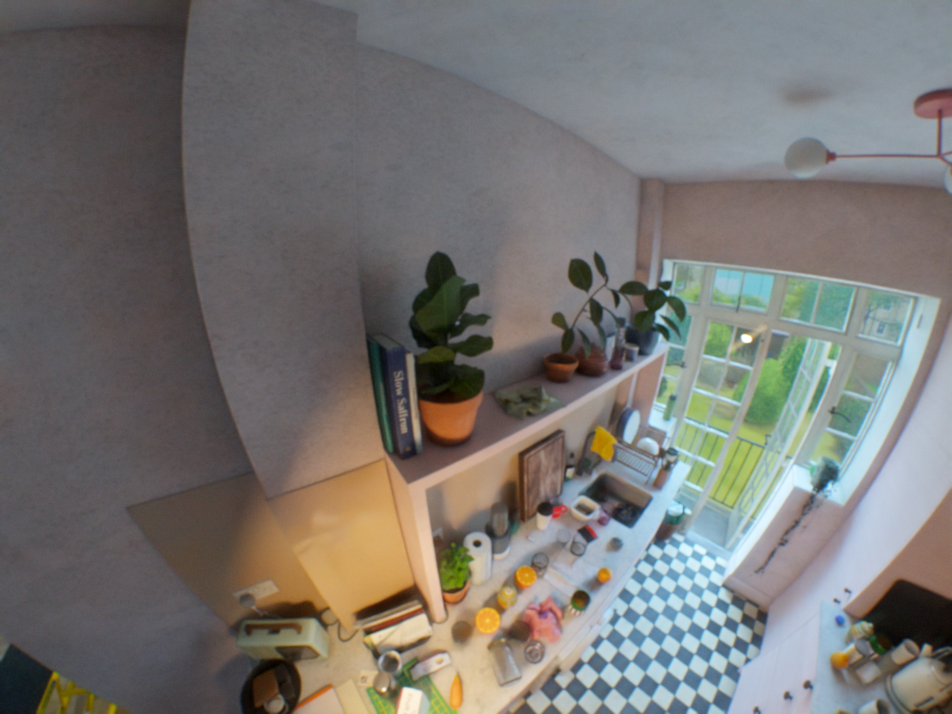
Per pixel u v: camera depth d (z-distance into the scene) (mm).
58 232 261
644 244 1577
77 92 200
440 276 677
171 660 499
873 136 400
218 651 618
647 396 1879
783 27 257
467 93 684
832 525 933
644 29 396
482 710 592
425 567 743
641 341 1461
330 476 657
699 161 1044
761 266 1169
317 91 409
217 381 547
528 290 1068
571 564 1128
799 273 1016
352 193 522
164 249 413
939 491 358
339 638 783
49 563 279
